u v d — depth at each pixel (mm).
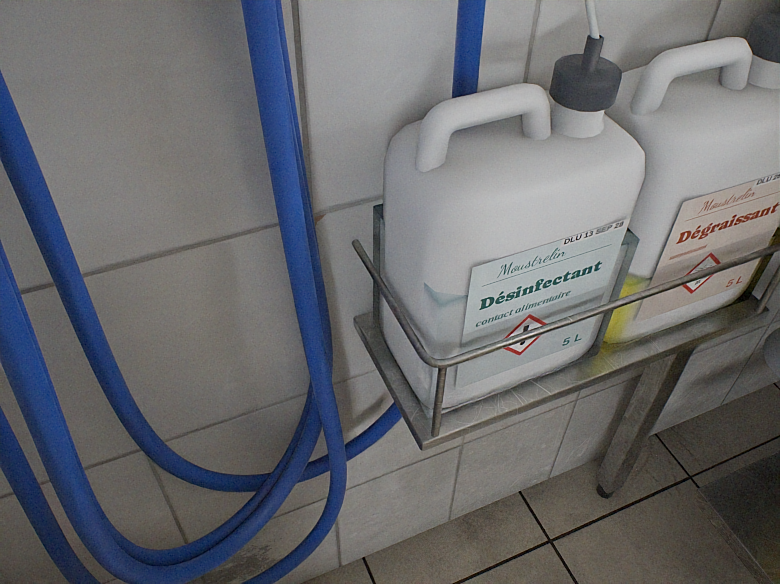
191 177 532
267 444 817
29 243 513
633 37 621
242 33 473
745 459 1294
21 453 534
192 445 759
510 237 502
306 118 539
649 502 1232
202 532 892
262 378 731
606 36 608
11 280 382
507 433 1063
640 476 1267
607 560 1158
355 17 499
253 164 547
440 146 488
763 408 1374
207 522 880
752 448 1311
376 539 1129
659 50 646
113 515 787
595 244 551
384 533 1126
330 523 832
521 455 1140
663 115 553
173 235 562
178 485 800
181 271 590
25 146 407
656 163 550
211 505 857
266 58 400
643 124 556
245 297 641
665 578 1139
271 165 457
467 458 1064
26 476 547
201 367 681
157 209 539
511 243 507
